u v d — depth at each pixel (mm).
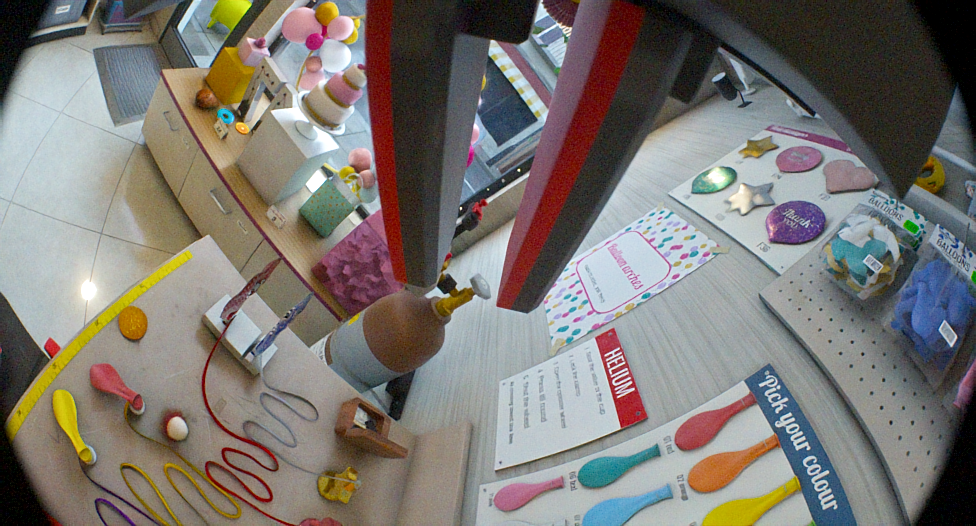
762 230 437
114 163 707
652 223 724
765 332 321
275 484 309
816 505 109
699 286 480
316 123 963
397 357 695
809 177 405
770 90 766
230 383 345
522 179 1415
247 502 254
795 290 304
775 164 514
